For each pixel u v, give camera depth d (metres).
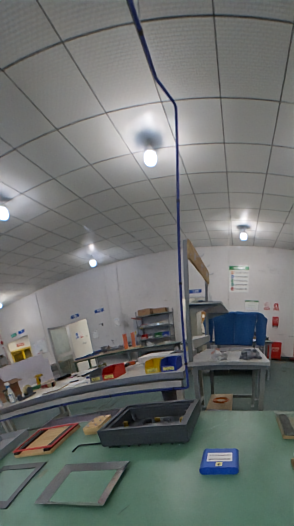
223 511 0.333
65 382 1.691
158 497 0.351
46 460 0.440
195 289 4.726
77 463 0.427
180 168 1.027
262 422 0.582
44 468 0.412
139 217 1.952
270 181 1.342
